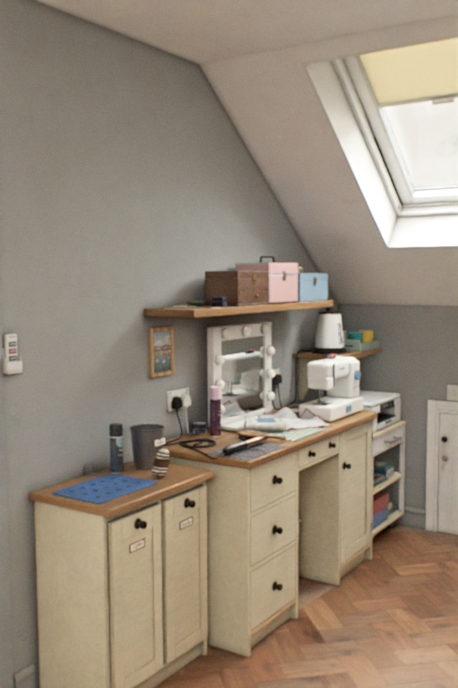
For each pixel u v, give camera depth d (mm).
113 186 2845
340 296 4436
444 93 3281
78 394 2740
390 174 3811
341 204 3728
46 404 2612
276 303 3511
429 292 4104
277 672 2766
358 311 4444
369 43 2873
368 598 3397
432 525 4280
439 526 4258
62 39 2599
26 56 2471
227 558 2896
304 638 3025
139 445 2832
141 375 3030
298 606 3319
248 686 2672
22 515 2544
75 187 2681
